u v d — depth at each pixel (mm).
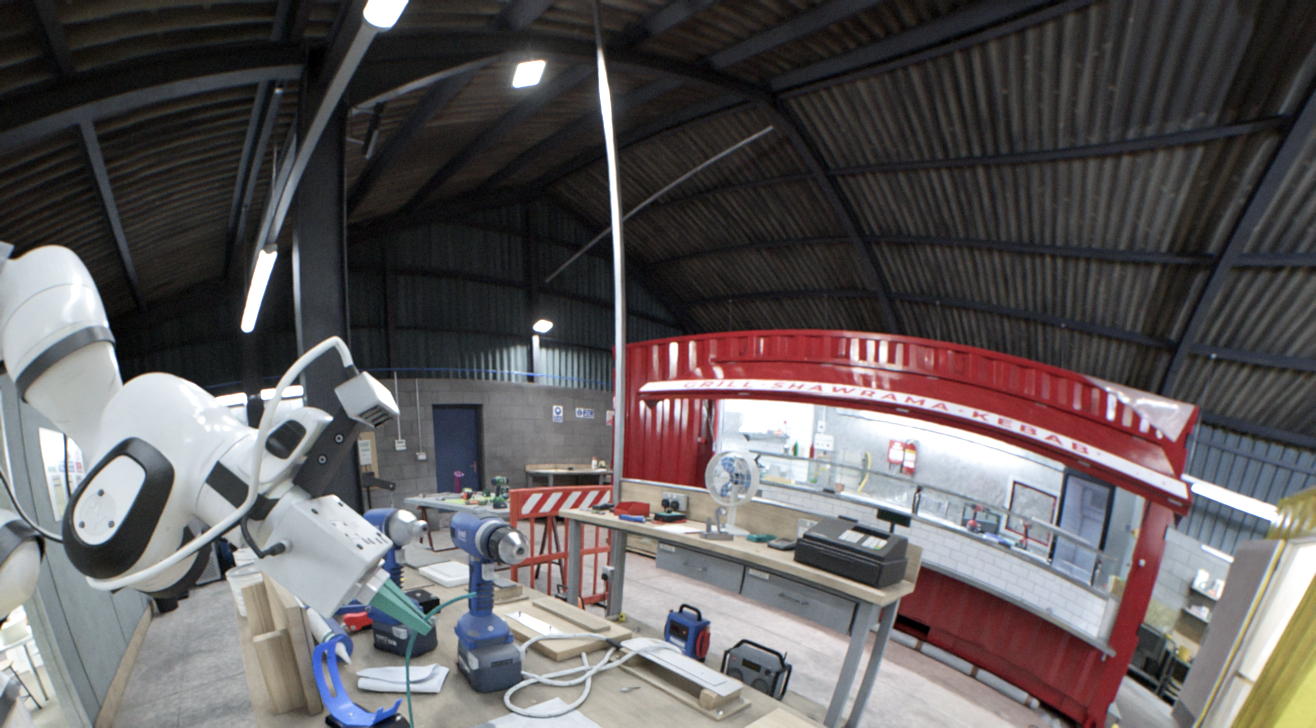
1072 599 1742
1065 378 1153
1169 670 2362
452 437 6808
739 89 1474
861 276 3954
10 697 320
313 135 823
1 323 173
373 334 5466
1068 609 1795
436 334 5889
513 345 6550
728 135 2537
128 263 2234
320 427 297
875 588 1307
